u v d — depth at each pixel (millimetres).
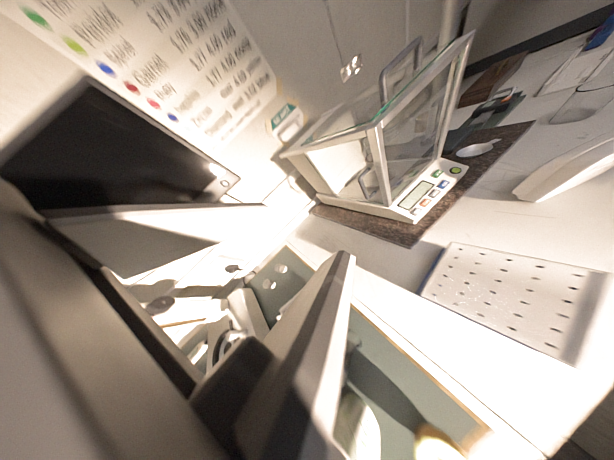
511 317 141
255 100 300
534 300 140
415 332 217
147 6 188
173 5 197
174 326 320
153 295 413
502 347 170
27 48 164
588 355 141
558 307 131
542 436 132
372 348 233
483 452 142
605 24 299
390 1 340
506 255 167
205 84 251
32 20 158
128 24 187
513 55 434
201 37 223
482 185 285
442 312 213
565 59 346
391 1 341
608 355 137
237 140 322
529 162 263
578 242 183
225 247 437
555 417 134
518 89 371
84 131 172
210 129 286
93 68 190
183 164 239
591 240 179
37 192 177
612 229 175
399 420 179
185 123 263
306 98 354
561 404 136
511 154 288
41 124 156
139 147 203
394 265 288
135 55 201
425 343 205
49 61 174
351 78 388
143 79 215
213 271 446
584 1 328
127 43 194
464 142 338
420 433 153
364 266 322
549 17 362
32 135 157
